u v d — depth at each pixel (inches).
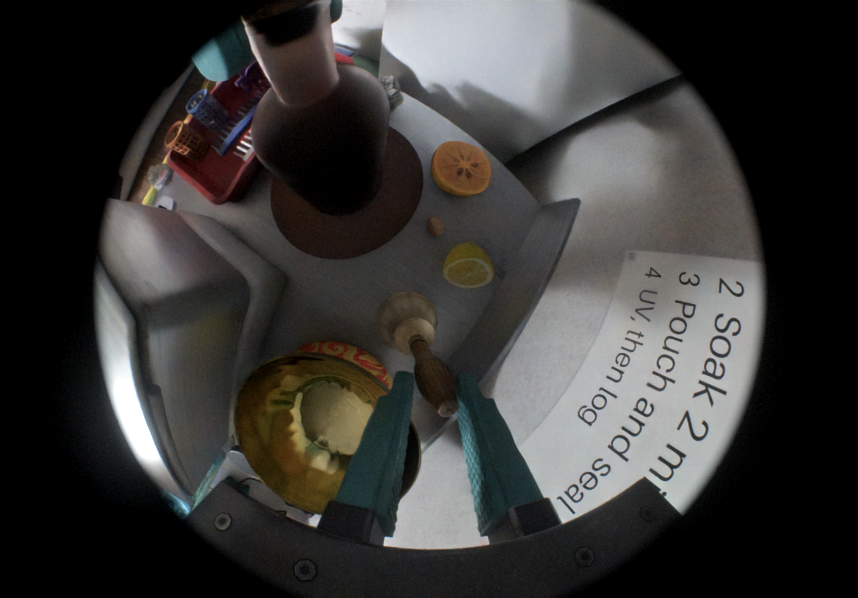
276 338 7.83
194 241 2.92
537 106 6.70
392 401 3.18
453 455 6.55
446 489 5.38
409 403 3.64
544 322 7.12
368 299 8.92
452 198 9.11
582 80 3.58
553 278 7.82
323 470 6.10
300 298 7.96
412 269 9.24
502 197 9.84
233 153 4.94
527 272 9.03
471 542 2.80
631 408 2.52
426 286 9.58
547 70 3.89
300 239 6.55
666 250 3.10
